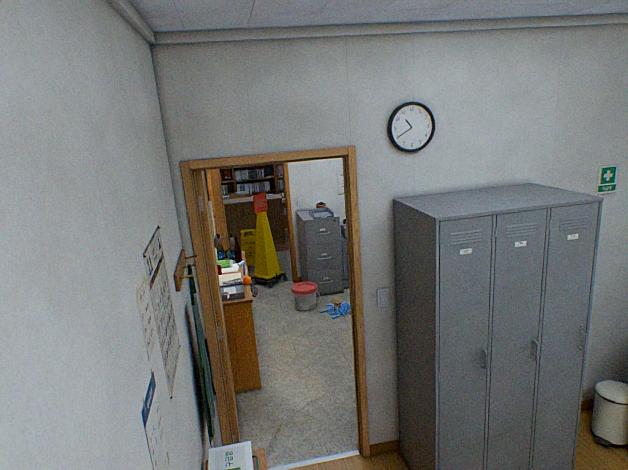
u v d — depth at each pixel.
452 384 2.424
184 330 2.189
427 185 2.718
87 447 0.792
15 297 0.607
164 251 1.887
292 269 6.452
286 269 7.046
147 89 1.973
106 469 0.874
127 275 1.222
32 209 0.692
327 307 5.574
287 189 6.082
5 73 0.659
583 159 2.887
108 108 1.242
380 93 2.520
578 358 2.554
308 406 3.723
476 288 2.298
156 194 1.864
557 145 2.824
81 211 0.915
